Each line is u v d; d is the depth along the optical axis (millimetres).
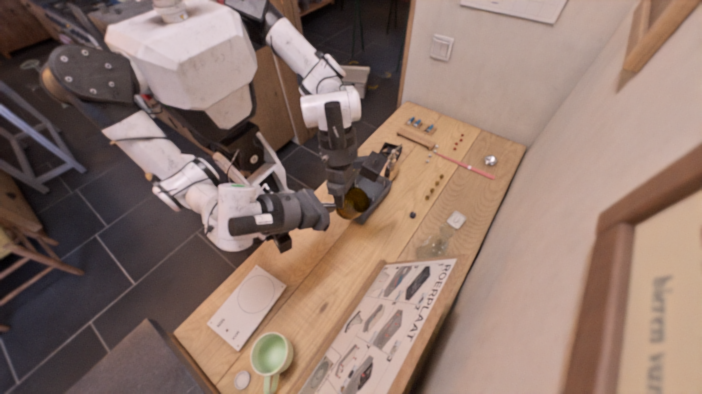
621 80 421
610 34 703
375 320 555
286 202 526
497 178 960
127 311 1501
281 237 598
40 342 1412
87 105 478
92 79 458
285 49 700
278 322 687
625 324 144
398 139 1101
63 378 1310
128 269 1656
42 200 2014
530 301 301
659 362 115
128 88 502
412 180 965
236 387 597
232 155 843
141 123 537
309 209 577
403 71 1172
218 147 848
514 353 270
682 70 258
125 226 1850
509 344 291
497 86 975
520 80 915
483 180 956
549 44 798
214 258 1686
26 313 1506
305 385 581
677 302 123
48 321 1477
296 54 705
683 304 119
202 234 1795
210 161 2218
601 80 544
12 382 1302
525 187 692
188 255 1704
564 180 422
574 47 767
